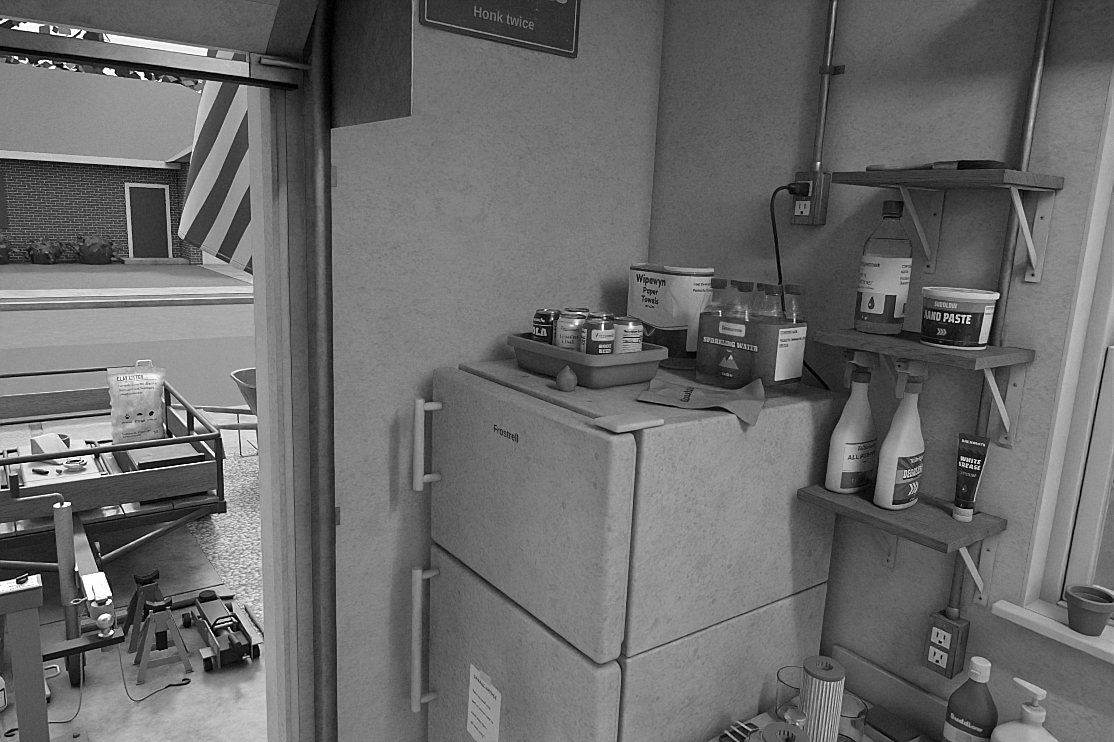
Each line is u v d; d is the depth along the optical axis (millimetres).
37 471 3658
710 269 1731
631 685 1349
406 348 1702
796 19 1642
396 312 1672
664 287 1750
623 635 1331
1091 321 1305
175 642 3127
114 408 4410
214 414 6907
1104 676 1279
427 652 1882
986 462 1403
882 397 1555
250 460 5732
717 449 1366
